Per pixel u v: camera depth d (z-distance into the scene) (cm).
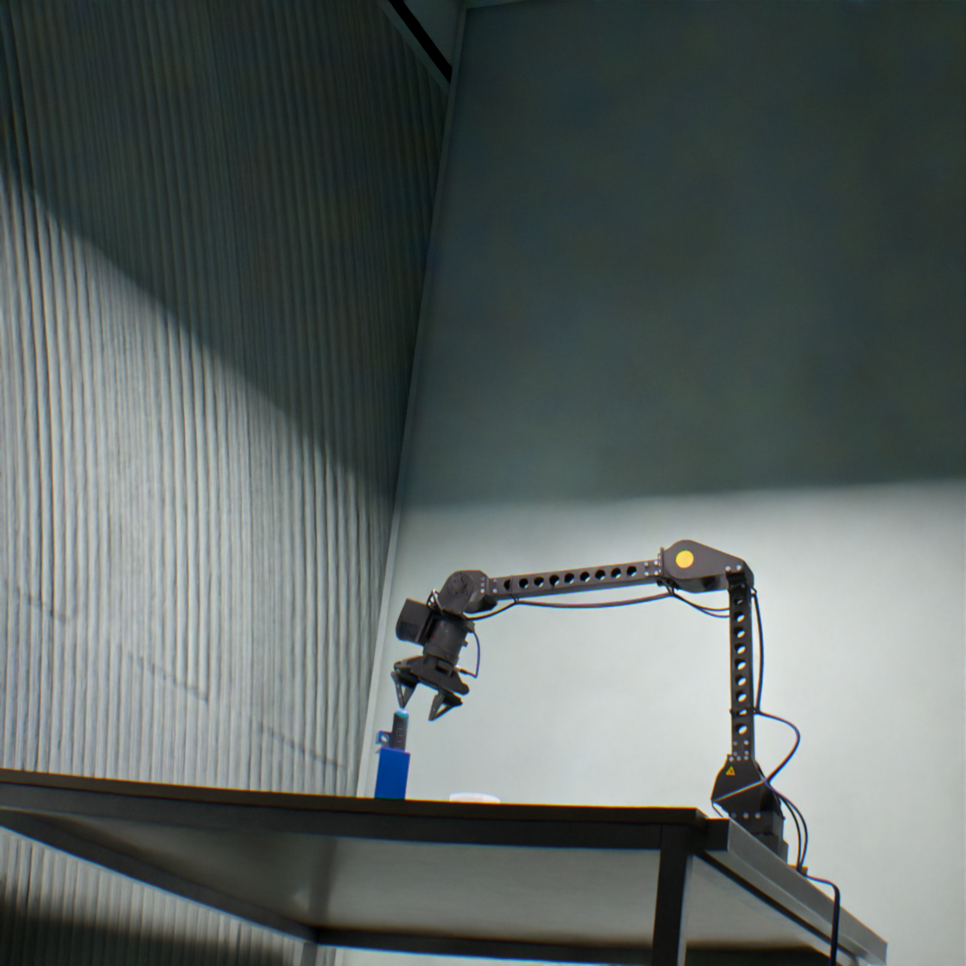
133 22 368.6
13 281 321.9
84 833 287.4
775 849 275.3
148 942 326.3
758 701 295.5
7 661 303.9
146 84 370.3
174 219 373.7
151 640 344.9
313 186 430.6
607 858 248.9
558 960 346.9
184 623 356.3
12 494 312.8
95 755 322.3
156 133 371.5
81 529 329.8
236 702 369.3
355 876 289.3
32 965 293.6
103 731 325.8
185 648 355.2
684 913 215.9
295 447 407.0
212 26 397.1
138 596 343.2
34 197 330.9
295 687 392.1
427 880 284.4
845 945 300.1
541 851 248.3
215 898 329.2
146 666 341.9
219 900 330.4
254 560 384.3
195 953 339.8
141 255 360.8
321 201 433.3
